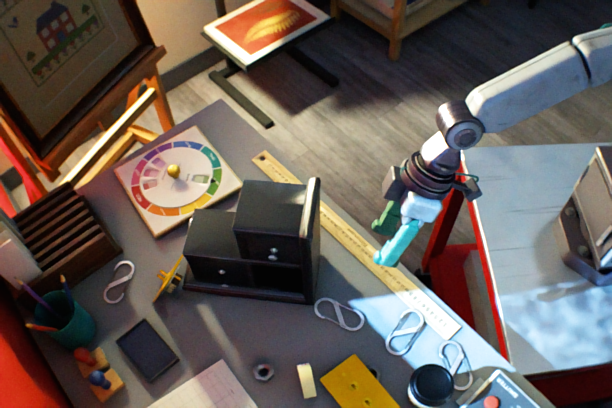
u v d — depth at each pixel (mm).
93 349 873
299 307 916
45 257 902
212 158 1080
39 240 926
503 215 1129
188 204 1020
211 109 1175
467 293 1538
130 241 992
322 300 918
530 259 1069
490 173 1192
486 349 865
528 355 955
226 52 1997
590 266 1006
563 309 1004
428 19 2337
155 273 955
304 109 2243
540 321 992
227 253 846
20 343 806
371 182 2031
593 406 1531
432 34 2511
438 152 642
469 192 716
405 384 837
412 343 876
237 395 825
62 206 949
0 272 802
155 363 851
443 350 867
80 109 1387
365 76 2348
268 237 775
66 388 832
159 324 900
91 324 876
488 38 2498
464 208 1960
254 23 2059
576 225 1059
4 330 767
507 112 599
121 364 859
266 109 2247
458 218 1937
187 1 2059
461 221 1929
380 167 2069
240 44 1989
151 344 869
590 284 1032
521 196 1156
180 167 1066
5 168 1953
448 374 738
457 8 2631
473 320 1491
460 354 857
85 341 863
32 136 1276
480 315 1430
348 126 2187
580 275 1044
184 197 1026
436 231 1512
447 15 2596
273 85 2325
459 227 1916
